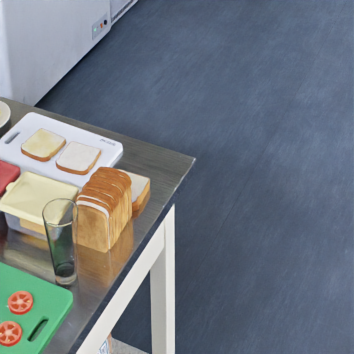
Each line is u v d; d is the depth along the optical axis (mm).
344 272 3278
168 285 2376
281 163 3859
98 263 1914
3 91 3958
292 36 4855
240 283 3242
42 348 1711
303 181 3749
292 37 4845
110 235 1927
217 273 3288
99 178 1964
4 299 1805
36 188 2029
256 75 4496
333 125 4108
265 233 3472
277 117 4166
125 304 2110
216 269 3306
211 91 4367
